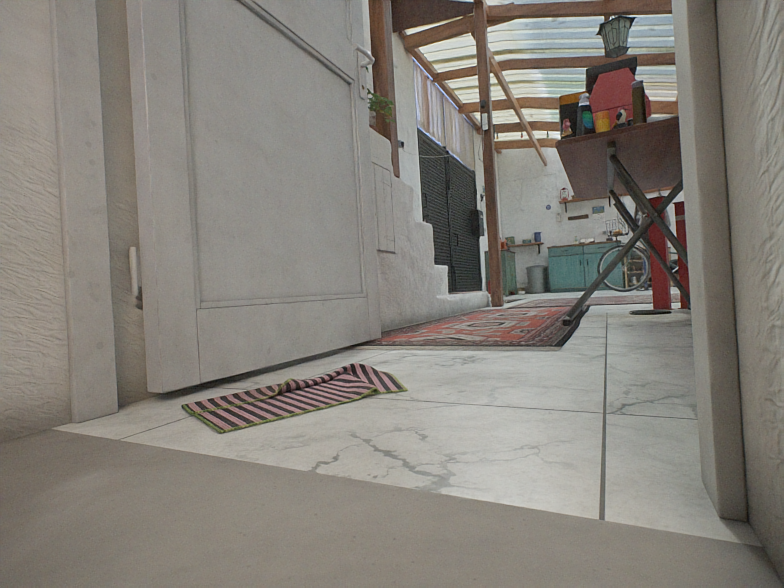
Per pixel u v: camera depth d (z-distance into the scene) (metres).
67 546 0.335
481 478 0.412
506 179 8.834
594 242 7.973
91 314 0.725
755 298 0.270
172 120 0.859
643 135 1.576
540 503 0.358
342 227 1.422
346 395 0.767
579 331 1.579
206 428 0.629
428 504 0.368
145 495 0.418
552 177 8.438
